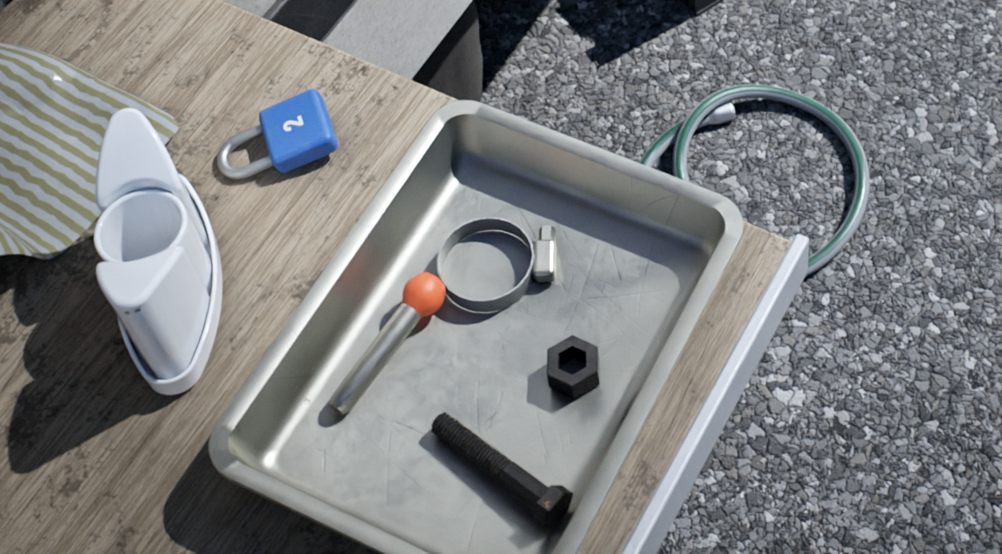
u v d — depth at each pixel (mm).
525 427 811
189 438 819
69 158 925
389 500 791
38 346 854
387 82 952
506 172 905
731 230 840
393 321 832
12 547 788
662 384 788
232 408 790
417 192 880
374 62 1355
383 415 819
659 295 854
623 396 820
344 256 840
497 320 849
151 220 856
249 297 867
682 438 808
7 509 800
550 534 777
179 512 795
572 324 846
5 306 870
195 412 827
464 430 800
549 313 850
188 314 822
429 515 786
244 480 767
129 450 816
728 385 824
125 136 837
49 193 910
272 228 893
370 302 857
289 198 905
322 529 787
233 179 914
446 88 1674
